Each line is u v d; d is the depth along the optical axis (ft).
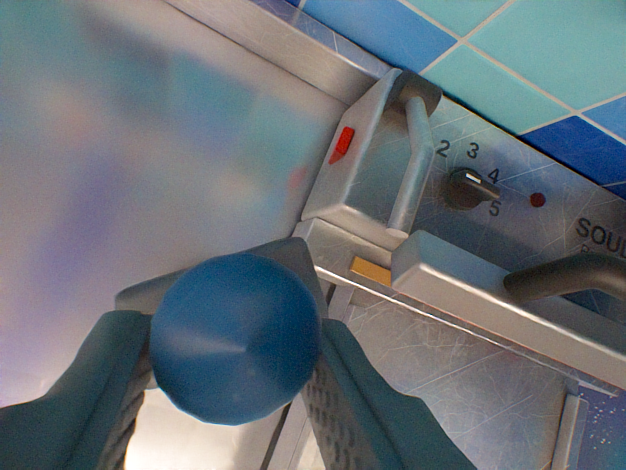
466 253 0.725
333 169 1.008
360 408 0.216
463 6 0.837
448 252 0.700
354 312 0.946
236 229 1.111
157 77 1.077
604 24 0.772
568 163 1.229
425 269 0.654
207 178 1.097
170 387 0.227
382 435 0.197
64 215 0.986
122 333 0.254
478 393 1.081
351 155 0.909
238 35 1.110
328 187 0.977
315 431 0.269
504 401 1.104
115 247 1.014
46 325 0.958
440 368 1.051
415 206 0.662
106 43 1.045
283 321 0.236
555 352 0.783
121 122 1.041
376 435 0.196
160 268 1.043
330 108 1.228
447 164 0.933
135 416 0.251
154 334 0.232
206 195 1.093
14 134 0.968
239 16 1.030
